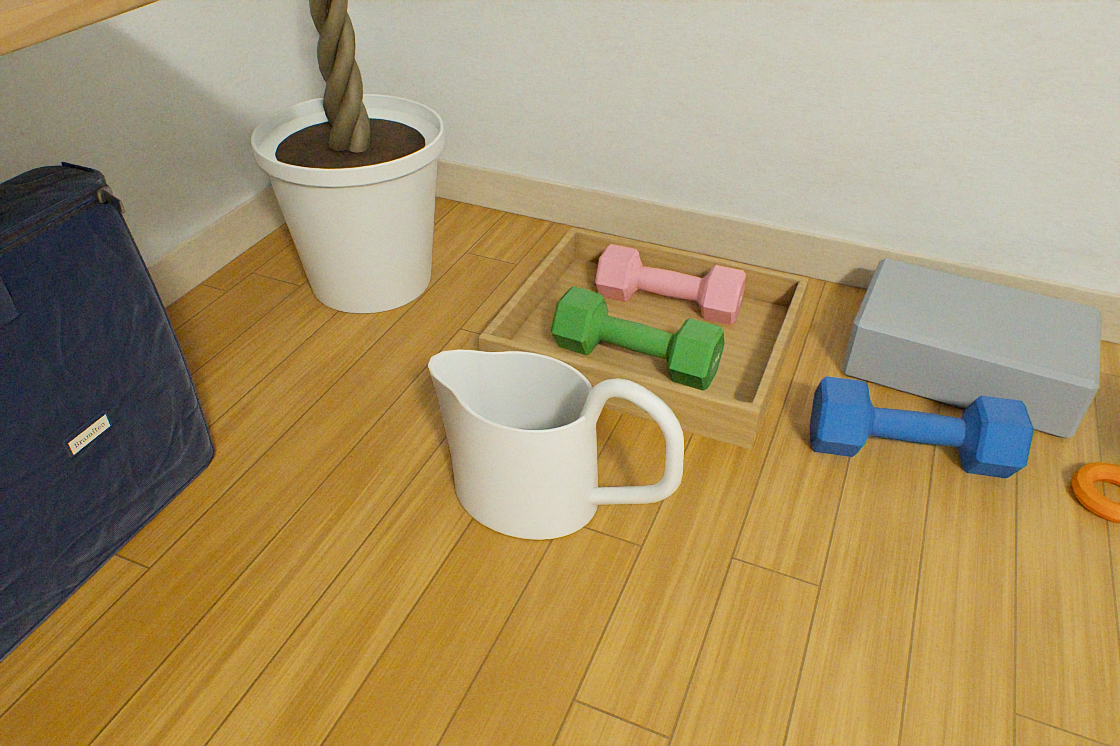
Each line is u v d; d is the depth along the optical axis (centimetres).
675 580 71.3
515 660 65.3
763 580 71.4
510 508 72.5
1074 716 62.1
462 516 76.7
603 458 82.6
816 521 76.5
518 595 70.0
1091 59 83.5
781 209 105.3
